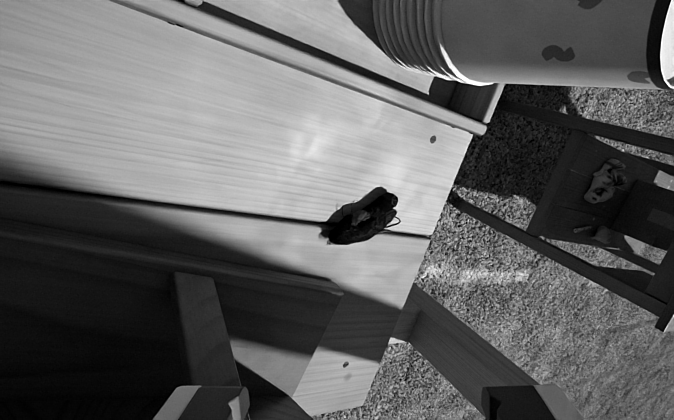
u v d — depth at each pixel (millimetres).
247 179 243
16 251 182
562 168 1407
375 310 346
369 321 347
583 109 1922
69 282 198
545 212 1433
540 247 1422
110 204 210
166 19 160
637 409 4573
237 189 242
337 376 352
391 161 295
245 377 278
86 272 201
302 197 268
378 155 287
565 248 2355
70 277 198
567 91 1817
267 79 228
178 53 201
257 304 260
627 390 4121
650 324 3682
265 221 261
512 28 173
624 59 149
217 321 211
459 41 197
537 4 162
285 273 278
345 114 261
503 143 1746
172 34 196
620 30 144
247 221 254
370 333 354
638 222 1621
